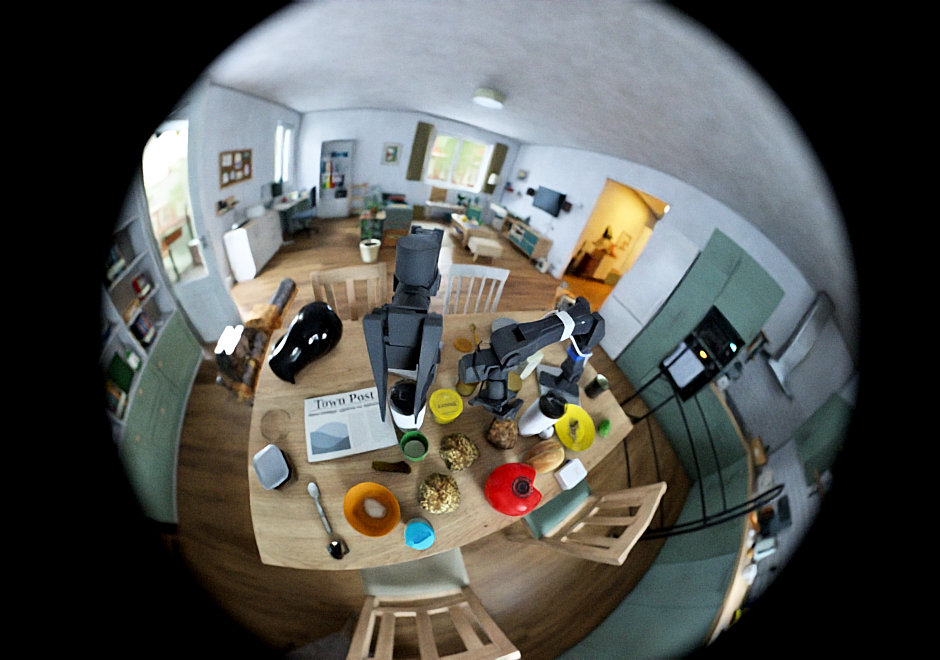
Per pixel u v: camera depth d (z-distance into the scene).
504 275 1.258
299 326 0.458
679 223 1.586
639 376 2.023
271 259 1.919
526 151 3.830
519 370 0.706
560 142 2.686
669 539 0.674
